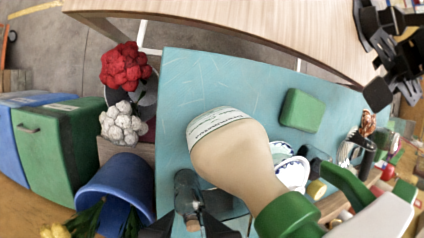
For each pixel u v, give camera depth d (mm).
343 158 322
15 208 184
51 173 316
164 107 206
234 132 131
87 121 524
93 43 818
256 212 66
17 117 263
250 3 241
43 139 299
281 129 248
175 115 210
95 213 284
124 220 392
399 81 104
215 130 144
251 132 127
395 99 2040
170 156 218
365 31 297
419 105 1442
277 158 196
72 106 508
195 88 210
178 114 211
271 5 248
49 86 779
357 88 498
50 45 733
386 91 118
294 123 221
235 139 124
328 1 274
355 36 313
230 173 97
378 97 132
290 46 268
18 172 274
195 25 264
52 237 124
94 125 593
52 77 777
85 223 236
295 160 185
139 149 527
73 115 426
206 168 118
